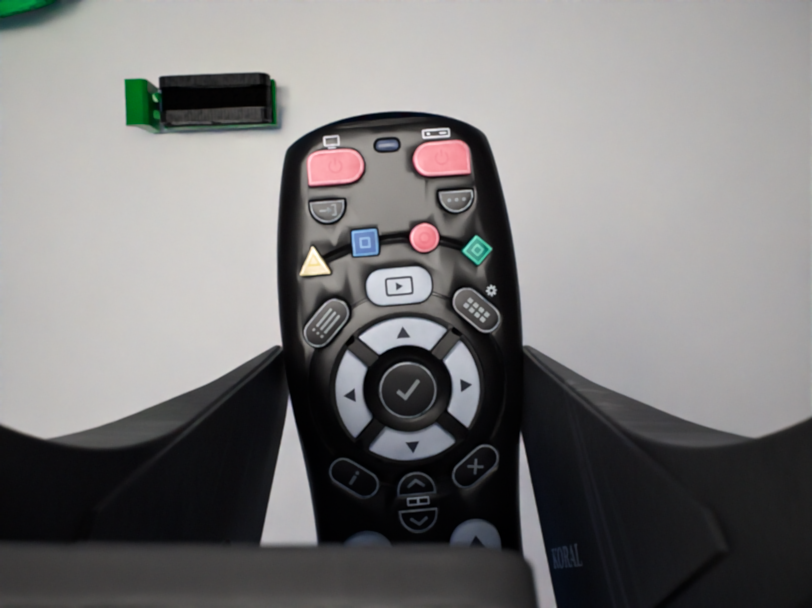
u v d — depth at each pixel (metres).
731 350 0.469
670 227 0.464
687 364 0.469
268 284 0.465
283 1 0.455
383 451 0.139
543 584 0.477
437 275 0.137
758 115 0.461
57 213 0.461
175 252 0.463
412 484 0.140
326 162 0.133
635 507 0.082
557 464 0.118
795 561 0.051
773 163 0.462
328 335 0.137
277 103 0.458
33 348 0.466
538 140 0.461
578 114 0.460
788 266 0.466
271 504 0.473
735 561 0.060
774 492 0.054
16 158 0.459
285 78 0.458
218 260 0.464
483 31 0.457
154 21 0.455
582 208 0.463
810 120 0.461
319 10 0.455
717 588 0.064
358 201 0.135
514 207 0.463
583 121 0.460
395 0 0.455
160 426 0.087
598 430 0.095
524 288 0.466
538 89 0.459
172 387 0.468
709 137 0.461
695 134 0.461
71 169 0.460
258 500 0.128
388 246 0.136
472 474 0.141
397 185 0.135
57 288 0.464
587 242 0.464
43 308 0.465
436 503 0.141
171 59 0.457
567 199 0.463
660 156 0.462
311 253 0.135
